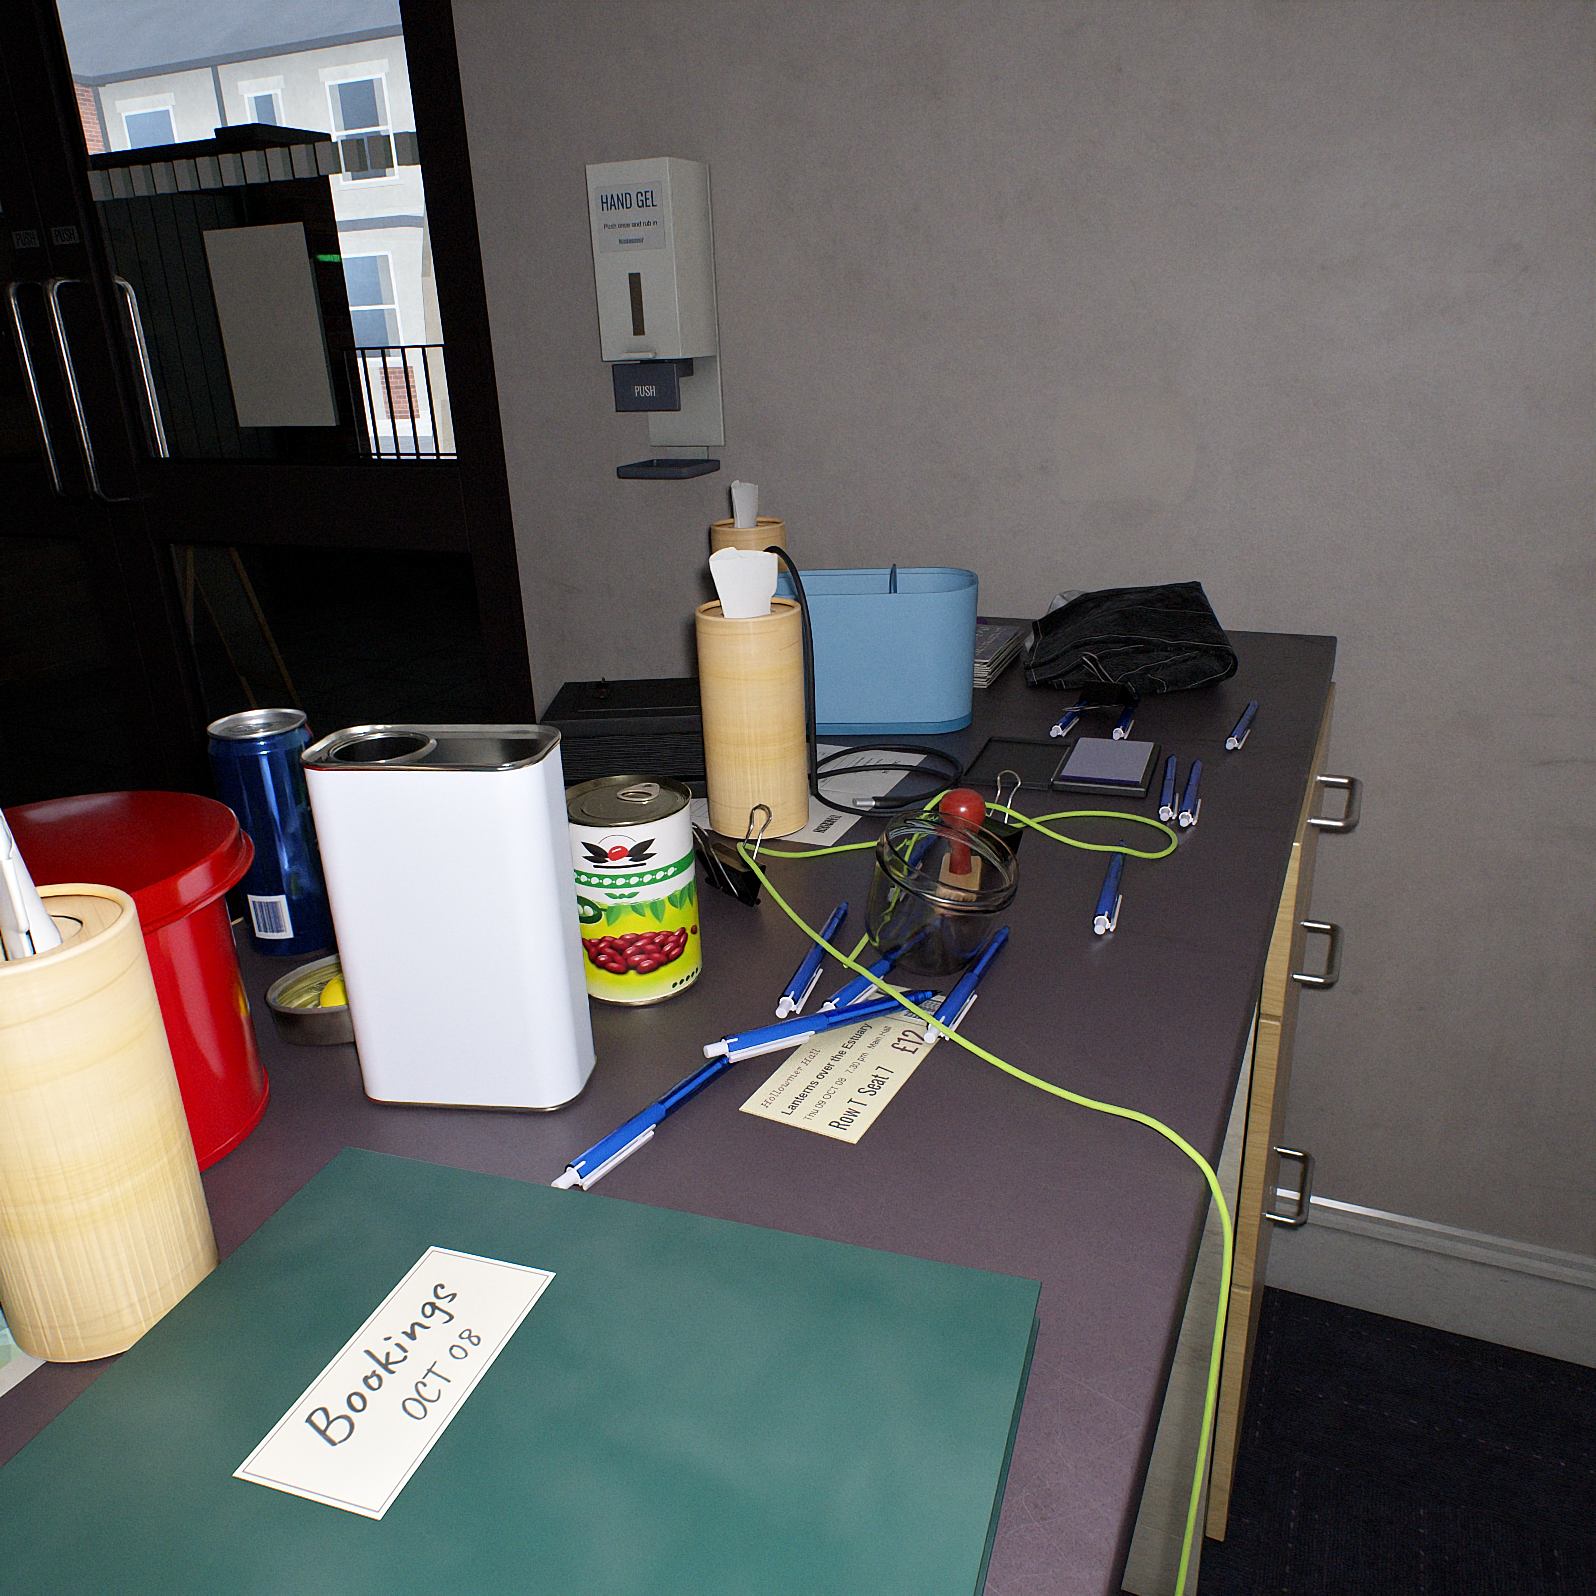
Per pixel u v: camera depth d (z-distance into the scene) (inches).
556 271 65.78
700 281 60.91
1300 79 49.59
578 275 65.34
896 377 60.26
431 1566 14.47
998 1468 15.38
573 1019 23.95
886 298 59.19
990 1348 17.16
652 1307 18.14
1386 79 48.46
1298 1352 63.50
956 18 53.92
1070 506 58.93
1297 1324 65.23
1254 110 50.58
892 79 55.81
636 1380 16.90
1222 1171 43.57
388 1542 14.78
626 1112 23.96
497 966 22.96
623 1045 26.19
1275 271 52.19
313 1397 16.84
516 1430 16.21
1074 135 53.57
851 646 43.66
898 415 60.85
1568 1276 60.87
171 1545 14.86
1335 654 55.18
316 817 22.49
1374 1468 57.05
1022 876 33.17
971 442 59.83
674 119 60.47
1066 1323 18.53
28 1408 17.84
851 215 58.56
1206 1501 49.41
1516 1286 62.05
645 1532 14.76
